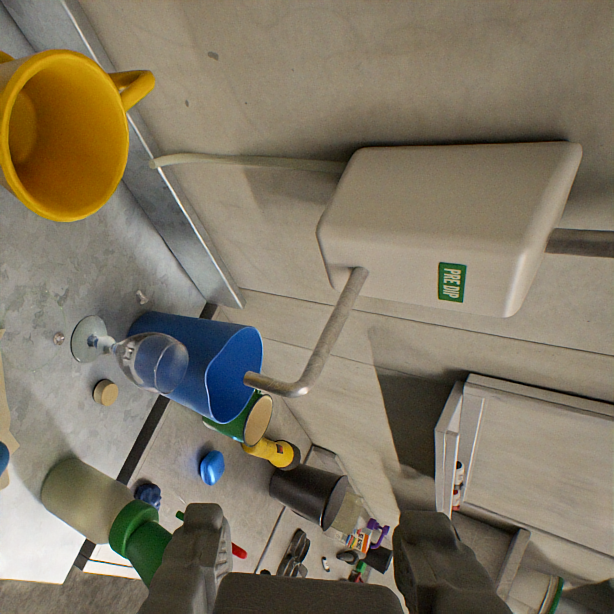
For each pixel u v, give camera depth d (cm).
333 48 29.9
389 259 32.6
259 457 105.0
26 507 55.1
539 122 28.6
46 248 46.5
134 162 47.0
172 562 17.7
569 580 139.7
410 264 32.1
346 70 30.8
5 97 19.1
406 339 57.1
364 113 32.8
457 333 51.3
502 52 26.3
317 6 28.3
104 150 23.7
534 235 27.2
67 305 50.6
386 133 33.4
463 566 15.8
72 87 22.7
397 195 31.6
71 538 63.2
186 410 75.6
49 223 45.9
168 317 57.9
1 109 19.2
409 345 58.1
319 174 39.5
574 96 26.8
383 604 8.5
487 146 30.1
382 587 9.0
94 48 37.2
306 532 154.4
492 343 50.2
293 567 148.6
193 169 46.5
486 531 122.9
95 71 20.6
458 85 28.7
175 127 42.5
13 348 47.0
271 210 46.6
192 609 15.1
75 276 50.2
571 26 24.3
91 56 37.4
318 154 37.7
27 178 26.0
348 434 107.2
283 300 62.4
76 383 55.1
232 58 33.7
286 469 106.9
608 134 27.8
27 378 49.5
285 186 42.6
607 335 42.0
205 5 31.3
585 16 23.8
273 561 136.3
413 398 72.1
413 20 26.8
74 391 55.2
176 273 63.0
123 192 51.8
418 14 26.4
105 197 23.4
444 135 31.7
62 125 25.5
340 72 31.0
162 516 80.0
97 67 20.5
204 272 61.7
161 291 61.8
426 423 79.0
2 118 19.3
